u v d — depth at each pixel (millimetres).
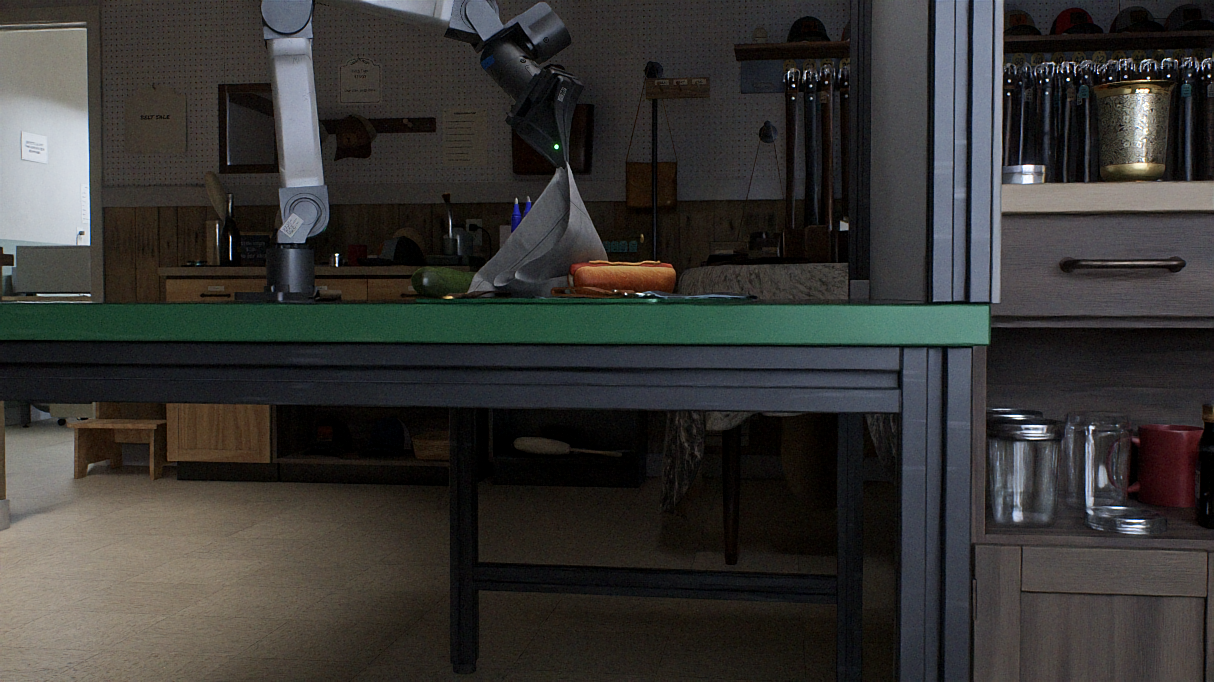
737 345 856
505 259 1605
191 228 5465
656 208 4966
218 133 5429
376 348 898
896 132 1678
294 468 5044
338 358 904
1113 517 1360
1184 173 4698
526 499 4626
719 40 5101
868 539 3864
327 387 906
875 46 2196
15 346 946
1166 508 1516
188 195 5439
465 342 878
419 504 4515
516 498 4649
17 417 7334
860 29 2340
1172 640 1316
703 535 3929
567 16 5189
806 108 4925
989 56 812
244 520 4192
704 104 5120
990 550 1333
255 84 5372
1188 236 1293
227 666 2537
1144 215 1298
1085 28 4703
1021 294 1319
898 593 851
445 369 902
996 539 1351
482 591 3183
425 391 894
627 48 5157
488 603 3058
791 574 2404
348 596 3130
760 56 4990
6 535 3928
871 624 2862
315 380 916
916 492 839
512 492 4791
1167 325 1318
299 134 1592
